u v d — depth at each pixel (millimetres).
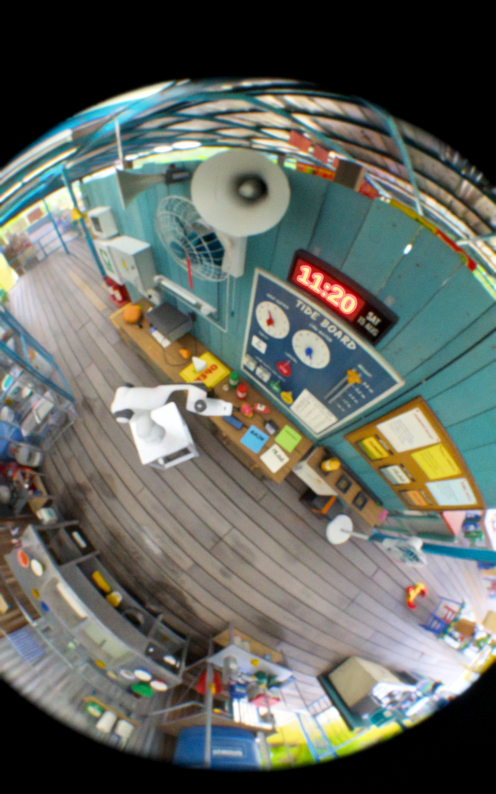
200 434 2348
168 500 2104
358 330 579
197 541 1998
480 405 363
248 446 1466
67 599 1112
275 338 984
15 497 1310
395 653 1350
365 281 462
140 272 1173
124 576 1768
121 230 1065
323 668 1399
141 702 521
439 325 364
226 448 2350
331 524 2097
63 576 1028
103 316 2827
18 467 1660
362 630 1624
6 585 620
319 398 1069
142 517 2019
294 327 834
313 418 1253
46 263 3681
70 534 1588
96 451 2186
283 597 1833
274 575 1921
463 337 316
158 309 1511
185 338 1712
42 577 954
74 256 3646
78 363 2526
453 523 931
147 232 932
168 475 2186
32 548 1027
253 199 332
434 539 1118
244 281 836
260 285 774
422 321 404
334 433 1186
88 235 1759
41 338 2656
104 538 1885
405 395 633
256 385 1561
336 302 562
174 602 1733
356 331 631
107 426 2288
